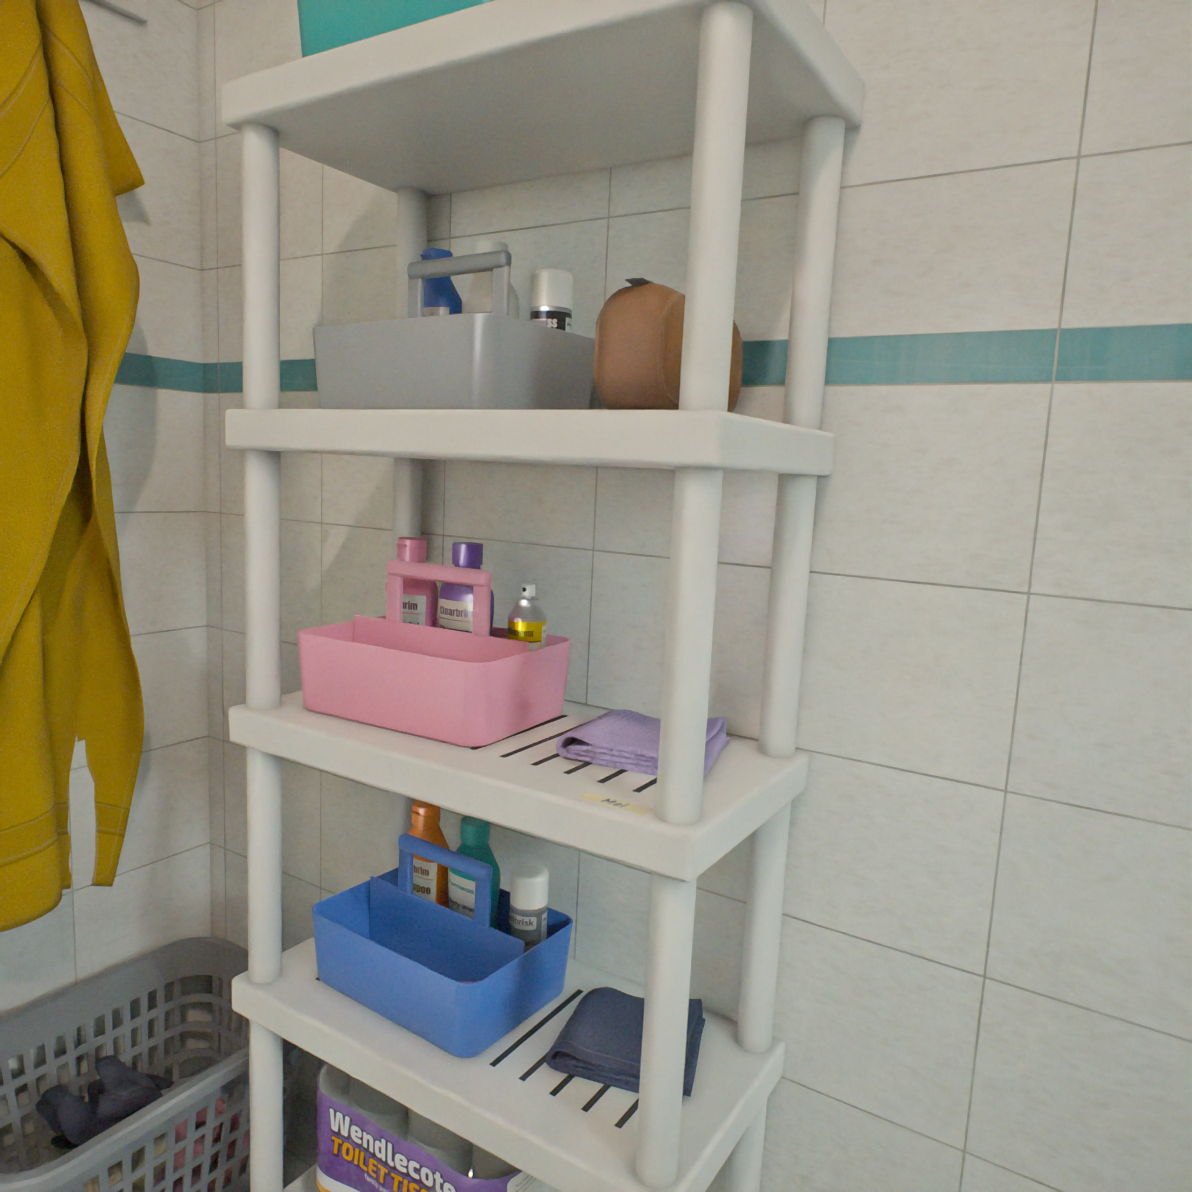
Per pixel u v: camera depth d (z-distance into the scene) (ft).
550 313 3.214
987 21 2.766
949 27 2.823
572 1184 2.815
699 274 2.335
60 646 4.433
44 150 3.797
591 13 2.392
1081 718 2.810
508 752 3.112
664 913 2.580
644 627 3.620
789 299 3.177
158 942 5.144
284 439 3.201
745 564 3.362
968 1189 3.139
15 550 3.984
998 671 2.926
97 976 4.675
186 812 5.201
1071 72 2.661
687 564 2.437
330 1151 3.811
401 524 4.063
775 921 3.295
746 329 3.272
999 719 2.938
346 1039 3.341
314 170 4.364
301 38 3.169
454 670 3.098
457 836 4.278
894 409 3.022
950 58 2.830
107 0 4.273
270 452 3.379
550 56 2.575
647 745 3.017
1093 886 2.837
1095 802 2.811
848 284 3.064
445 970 3.679
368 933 3.942
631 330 2.638
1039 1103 2.985
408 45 2.733
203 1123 4.658
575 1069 3.183
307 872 4.898
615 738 3.087
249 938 3.662
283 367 4.616
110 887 4.859
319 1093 3.833
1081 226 2.685
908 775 3.113
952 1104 3.140
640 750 2.962
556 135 3.179
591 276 3.597
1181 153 2.539
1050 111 2.699
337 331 3.237
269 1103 3.746
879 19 2.931
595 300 3.598
